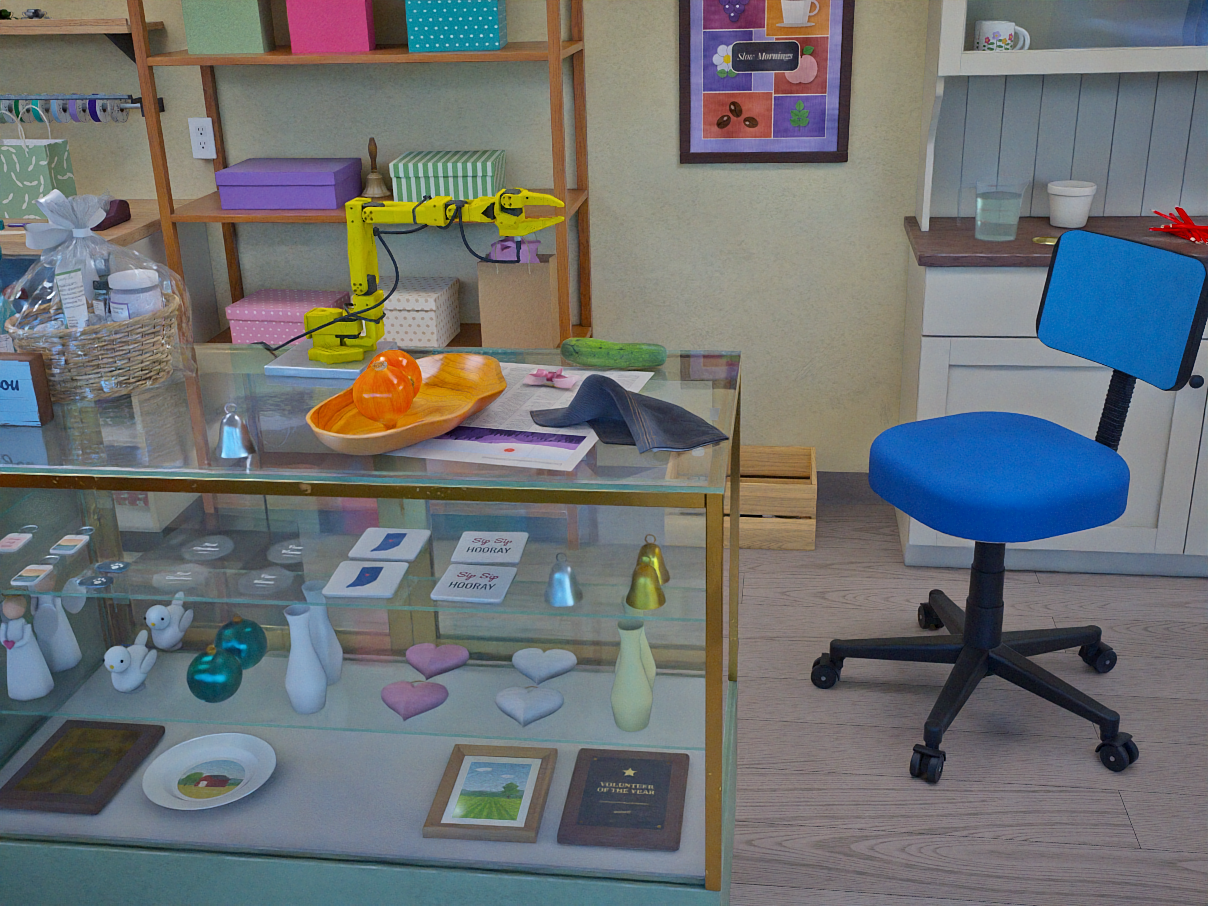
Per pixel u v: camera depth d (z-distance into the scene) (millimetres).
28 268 4036
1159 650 3110
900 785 2641
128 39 3671
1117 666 3047
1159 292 2634
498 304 3590
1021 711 2881
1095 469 2580
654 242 3758
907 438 2754
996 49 3190
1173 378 2564
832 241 3687
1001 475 2549
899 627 3243
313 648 1894
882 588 3439
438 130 3727
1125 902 2312
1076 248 2818
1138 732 2796
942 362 3291
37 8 3760
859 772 2686
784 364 3836
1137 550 3401
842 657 2957
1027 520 2495
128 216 3602
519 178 3745
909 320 3601
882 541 3706
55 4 3749
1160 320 2626
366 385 1731
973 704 2912
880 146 3576
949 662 2882
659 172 3684
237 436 1745
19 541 2013
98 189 3933
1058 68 3128
